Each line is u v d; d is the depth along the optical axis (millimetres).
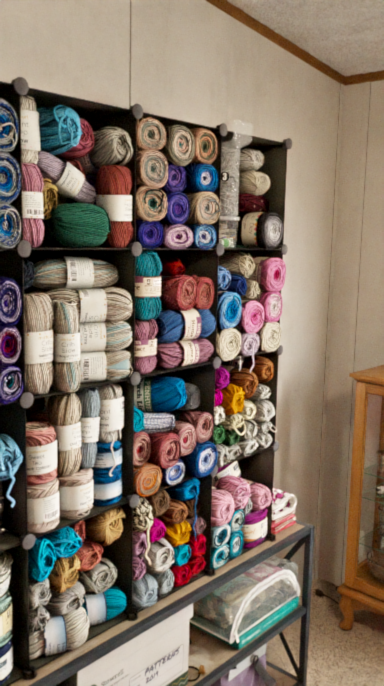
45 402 1567
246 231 1933
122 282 1578
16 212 1284
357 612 2899
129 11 1924
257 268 1940
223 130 1714
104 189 1484
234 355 1856
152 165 1546
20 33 1670
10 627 1420
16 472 1406
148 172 1527
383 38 2405
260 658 2183
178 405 1730
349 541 2713
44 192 1398
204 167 1673
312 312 2879
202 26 2158
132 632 1619
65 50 1776
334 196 2900
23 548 1418
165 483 1748
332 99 2798
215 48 2217
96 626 1631
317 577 3187
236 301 1840
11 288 1304
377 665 2539
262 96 2438
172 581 1771
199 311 1747
